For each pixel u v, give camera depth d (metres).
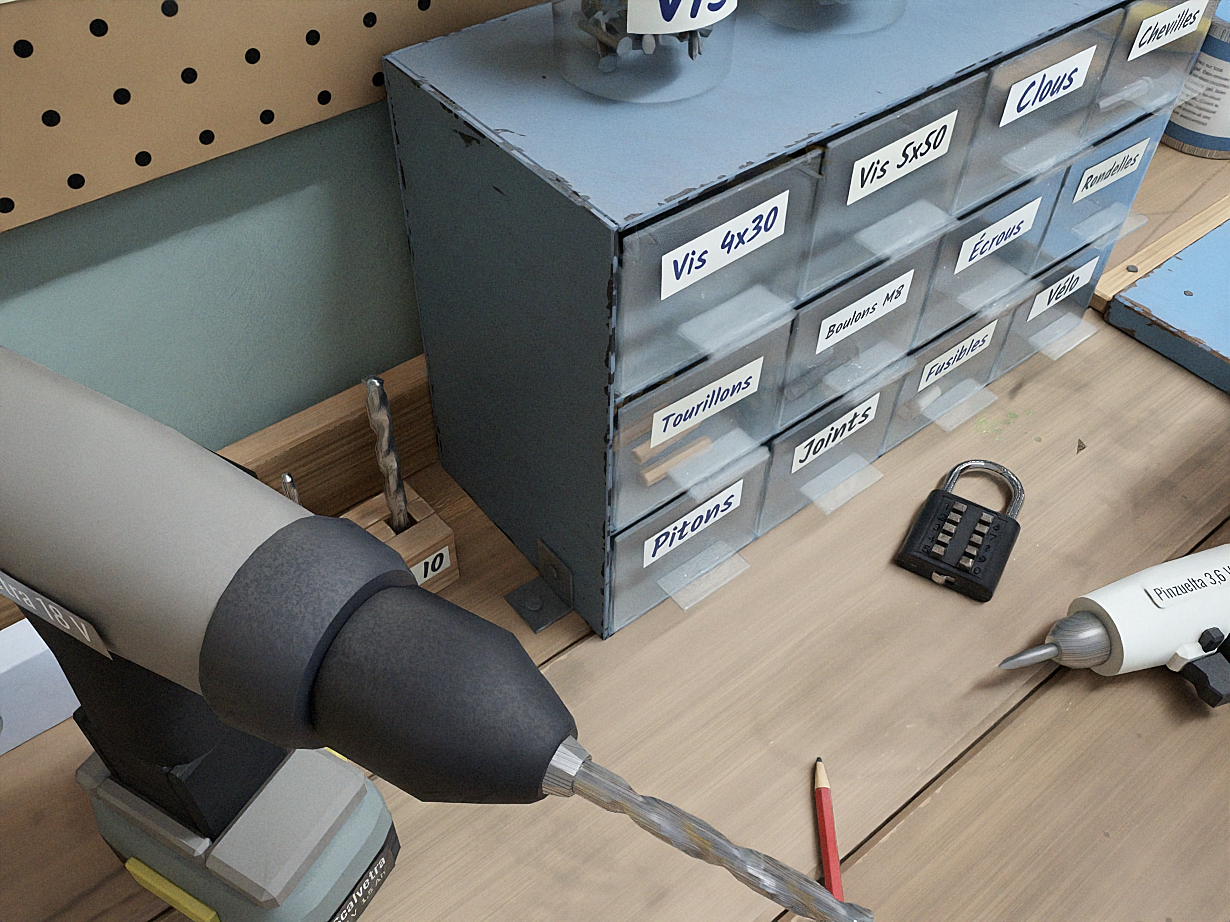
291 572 0.252
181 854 0.407
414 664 0.243
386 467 0.503
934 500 0.587
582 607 0.538
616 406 0.510
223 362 0.520
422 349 0.601
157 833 0.404
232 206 0.473
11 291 0.433
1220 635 0.501
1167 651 0.507
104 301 0.461
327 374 0.567
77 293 0.451
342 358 0.567
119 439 0.277
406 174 0.468
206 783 0.383
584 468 0.461
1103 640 0.506
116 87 0.386
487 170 0.408
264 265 0.502
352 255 0.531
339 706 0.246
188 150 0.417
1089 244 0.675
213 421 0.537
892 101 0.418
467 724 0.239
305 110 0.439
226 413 0.539
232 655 0.248
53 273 0.439
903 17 0.467
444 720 0.239
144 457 0.274
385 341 0.579
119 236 0.448
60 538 0.263
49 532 0.264
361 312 0.557
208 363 0.514
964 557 0.553
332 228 0.514
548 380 0.449
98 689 0.347
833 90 0.423
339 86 0.442
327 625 0.248
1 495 0.269
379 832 0.430
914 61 0.440
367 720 0.244
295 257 0.510
